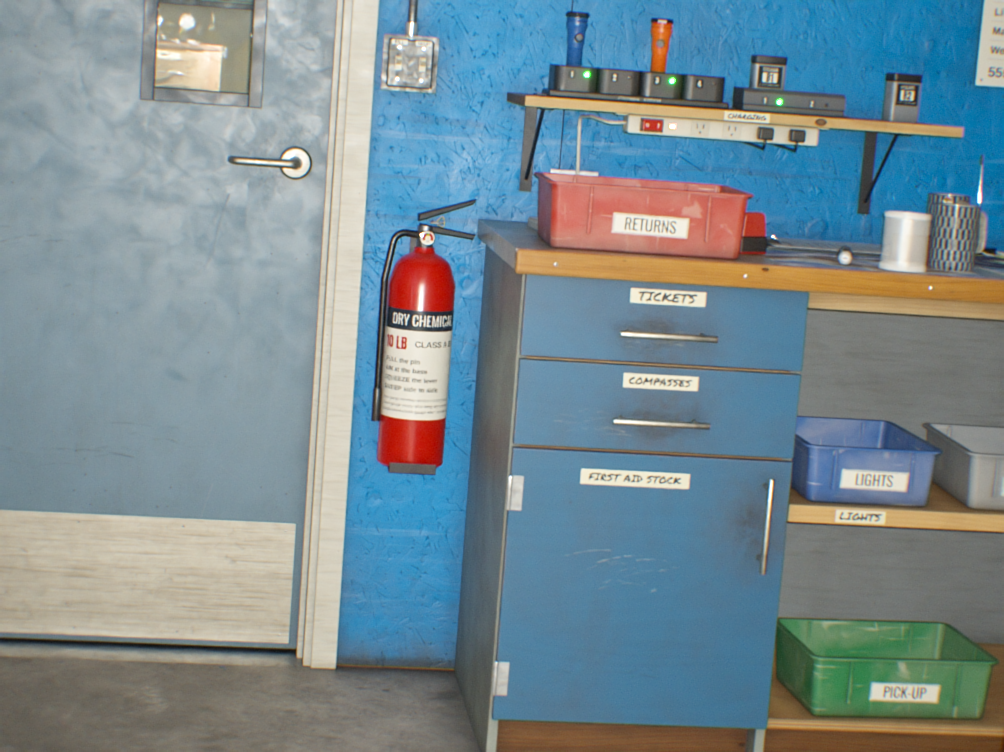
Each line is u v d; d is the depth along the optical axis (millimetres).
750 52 4140
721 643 3698
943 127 3916
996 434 4044
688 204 3593
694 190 3837
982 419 4302
